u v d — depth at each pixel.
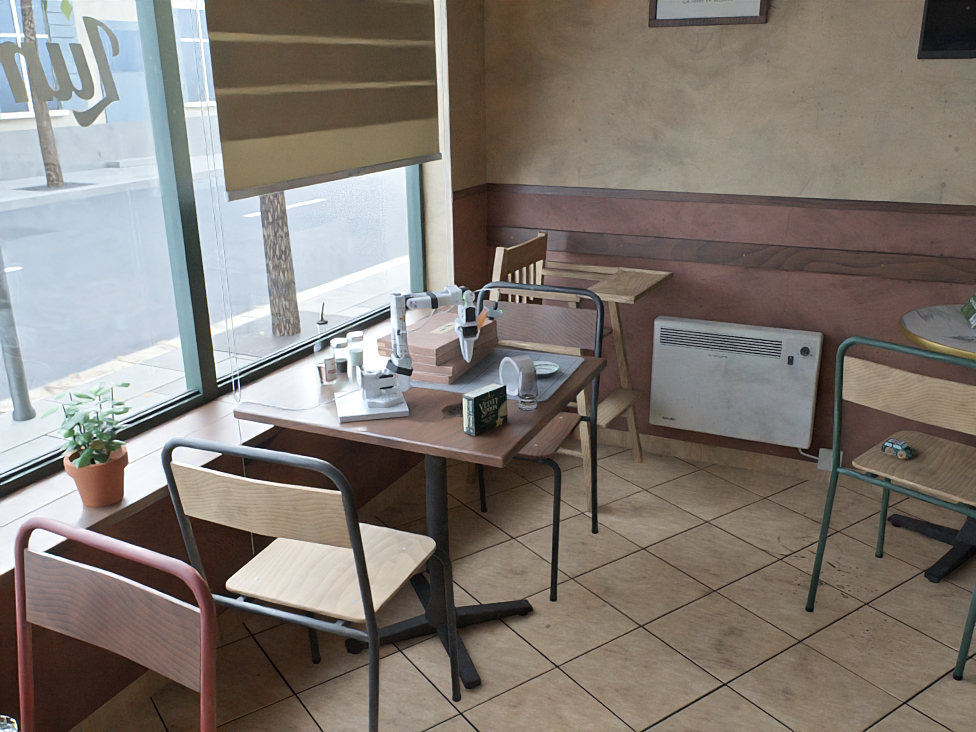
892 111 2.857
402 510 3.164
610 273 3.289
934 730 2.088
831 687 2.237
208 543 2.361
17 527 1.793
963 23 2.639
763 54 2.975
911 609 2.549
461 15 3.209
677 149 3.195
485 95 3.459
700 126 3.136
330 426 1.973
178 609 1.270
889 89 2.842
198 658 1.260
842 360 2.297
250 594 1.868
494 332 2.413
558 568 2.787
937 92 2.786
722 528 3.008
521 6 3.290
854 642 2.408
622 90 3.219
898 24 2.778
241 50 2.265
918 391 2.160
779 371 3.176
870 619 2.506
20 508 1.872
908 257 2.950
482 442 1.874
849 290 3.078
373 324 3.175
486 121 3.490
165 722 2.152
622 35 3.160
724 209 3.183
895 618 2.512
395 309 1.999
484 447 1.849
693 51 3.071
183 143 2.258
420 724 2.132
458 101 3.273
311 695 2.236
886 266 2.988
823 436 3.271
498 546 2.917
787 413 3.209
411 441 1.889
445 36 3.139
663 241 3.302
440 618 2.422
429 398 2.128
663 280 3.095
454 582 2.722
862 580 2.695
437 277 3.454
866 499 3.192
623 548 2.893
